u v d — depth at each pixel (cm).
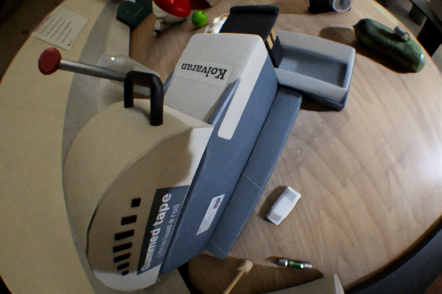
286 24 24.8
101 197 6.2
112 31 42.7
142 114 11.1
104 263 6.7
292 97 20.4
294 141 22.5
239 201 21.9
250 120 17.8
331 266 16.8
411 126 13.9
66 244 14.5
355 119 18.7
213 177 15.8
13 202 7.2
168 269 15.5
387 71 16.1
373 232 15.0
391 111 15.9
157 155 8.5
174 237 14.2
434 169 10.5
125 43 48.1
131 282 9.6
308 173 21.1
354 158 18.3
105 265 6.8
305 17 23.2
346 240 16.8
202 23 32.4
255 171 21.5
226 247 21.7
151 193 9.1
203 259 26.4
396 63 15.1
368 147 17.4
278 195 22.5
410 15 50.1
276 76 19.3
